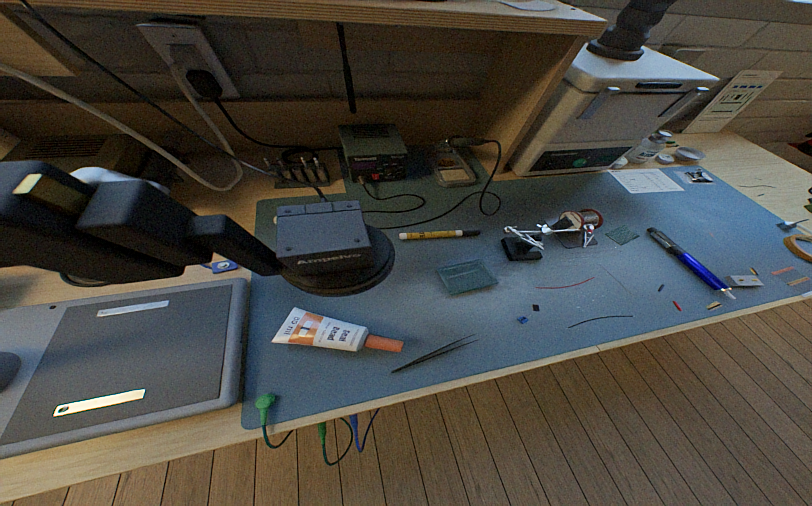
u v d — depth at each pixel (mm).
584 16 302
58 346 283
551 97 436
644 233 510
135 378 272
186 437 264
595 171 633
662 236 499
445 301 381
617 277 437
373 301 371
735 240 522
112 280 143
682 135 801
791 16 542
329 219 166
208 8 224
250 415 278
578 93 388
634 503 799
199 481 743
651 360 1080
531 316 379
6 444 234
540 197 549
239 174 482
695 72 415
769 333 1210
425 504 756
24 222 89
